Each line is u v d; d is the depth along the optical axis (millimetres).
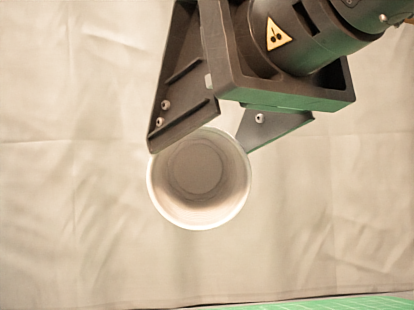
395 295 1097
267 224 1103
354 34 400
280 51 425
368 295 1111
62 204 1033
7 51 1056
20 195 1046
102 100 1077
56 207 1033
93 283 1043
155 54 1090
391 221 1151
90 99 1066
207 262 1104
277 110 469
